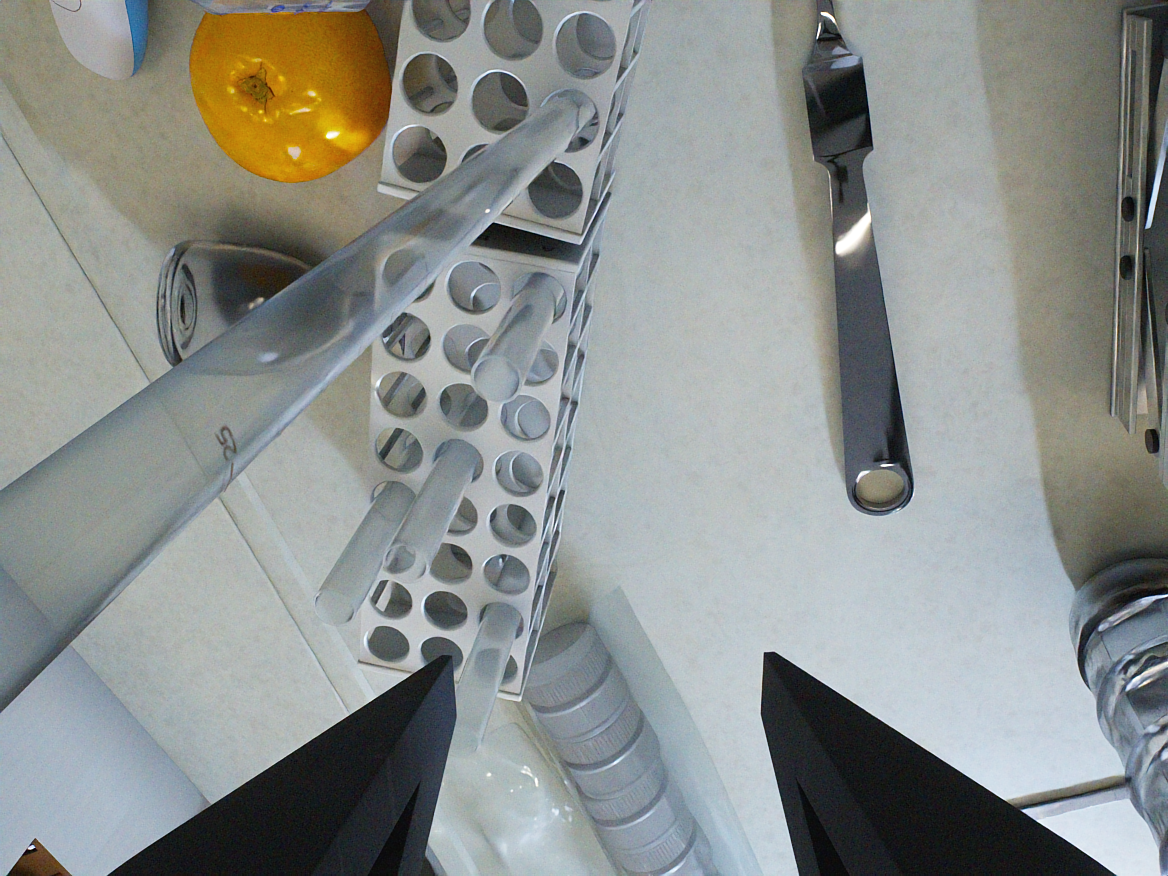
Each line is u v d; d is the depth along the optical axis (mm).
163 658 610
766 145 434
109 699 624
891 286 453
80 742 595
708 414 492
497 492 411
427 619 445
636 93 433
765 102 427
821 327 465
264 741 628
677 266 463
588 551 535
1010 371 462
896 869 95
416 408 467
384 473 415
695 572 531
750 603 535
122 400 536
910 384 471
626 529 526
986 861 95
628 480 514
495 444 402
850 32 411
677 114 434
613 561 536
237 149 400
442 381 393
